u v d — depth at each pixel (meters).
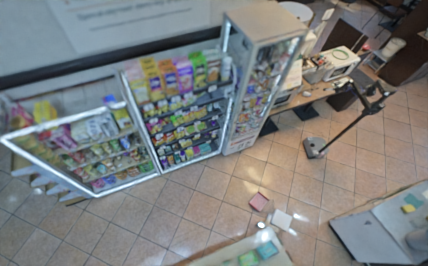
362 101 2.194
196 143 2.711
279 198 2.769
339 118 3.471
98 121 1.800
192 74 1.595
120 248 2.456
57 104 1.885
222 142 2.900
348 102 3.305
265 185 2.863
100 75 1.809
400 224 1.853
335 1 5.502
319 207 2.709
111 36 1.566
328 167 3.005
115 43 1.621
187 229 2.566
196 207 2.705
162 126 2.236
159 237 2.519
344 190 2.828
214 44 2.003
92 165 2.381
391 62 3.697
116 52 1.685
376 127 3.376
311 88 2.813
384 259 1.974
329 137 3.274
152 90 1.576
